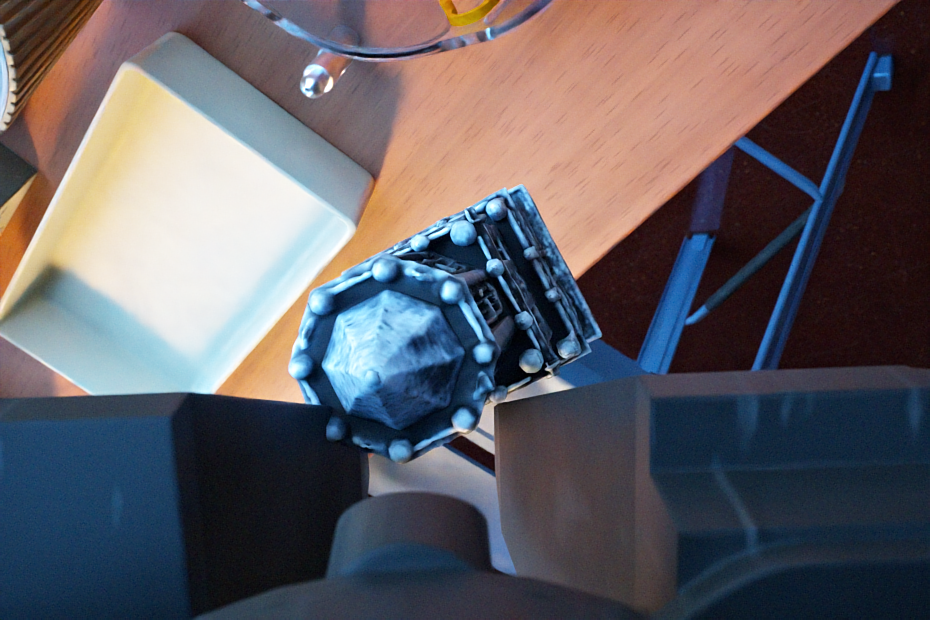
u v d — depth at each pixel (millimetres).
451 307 133
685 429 86
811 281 1789
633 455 93
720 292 1542
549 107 432
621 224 459
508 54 422
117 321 602
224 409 98
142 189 527
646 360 1554
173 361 611
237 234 528
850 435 86
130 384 612
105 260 571
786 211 1716
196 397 91
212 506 95
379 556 63
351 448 145
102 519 86
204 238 537
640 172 439
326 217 502
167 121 493
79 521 86
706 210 1760
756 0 378
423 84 443
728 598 74
